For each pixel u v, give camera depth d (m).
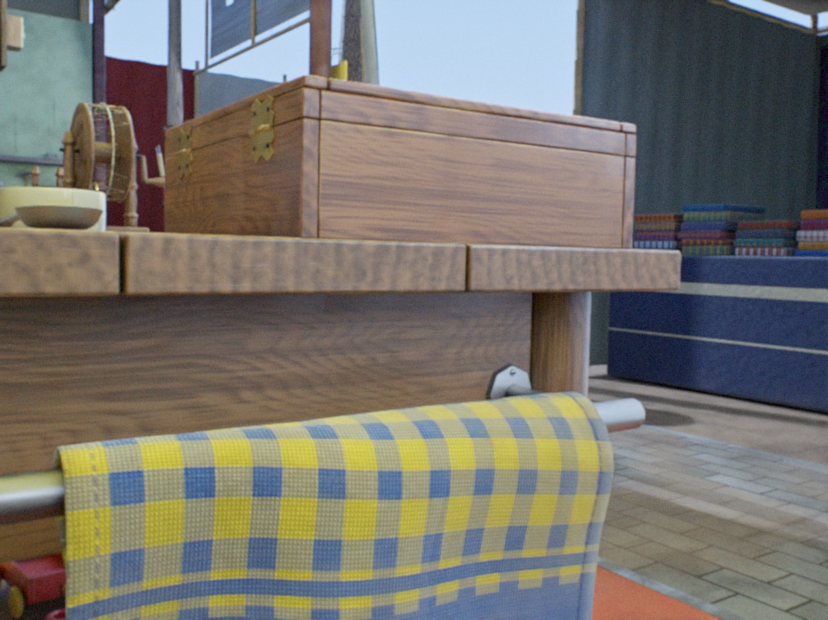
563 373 0.486
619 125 0.473
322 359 0.407
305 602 0.292
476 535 0.336
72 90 5.635
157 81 10.881
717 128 5.917
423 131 0.402
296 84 0.370
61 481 0.259
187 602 0.282
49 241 0.290
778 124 6.389
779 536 2.238
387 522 0.304
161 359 0.361
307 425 0.307
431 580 0.321
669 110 5.611
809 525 2.338
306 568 0.292
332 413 0.412
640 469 2.921
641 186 5.496
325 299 0.406
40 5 5.831
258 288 0.336
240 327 0.381
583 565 0.374
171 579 0.277
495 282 0.409
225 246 0.327
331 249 0.355
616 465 2.970
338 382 0.413
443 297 0.447
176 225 0.526
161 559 0.273
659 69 5.542
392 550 0.307
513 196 0.434
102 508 0.259
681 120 5.713
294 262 0.345
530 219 0.442
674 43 5.591
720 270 4.491
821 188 6.453
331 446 0.298
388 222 0.394
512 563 0.350
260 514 0.285
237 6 3.995
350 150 0.380
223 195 0.452
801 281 4.112
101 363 0.346
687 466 2.979
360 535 0.299
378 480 0.302
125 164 0.900
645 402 4.304
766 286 4.269
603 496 0.373
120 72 10.610
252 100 0.414
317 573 0.293
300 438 0.295
